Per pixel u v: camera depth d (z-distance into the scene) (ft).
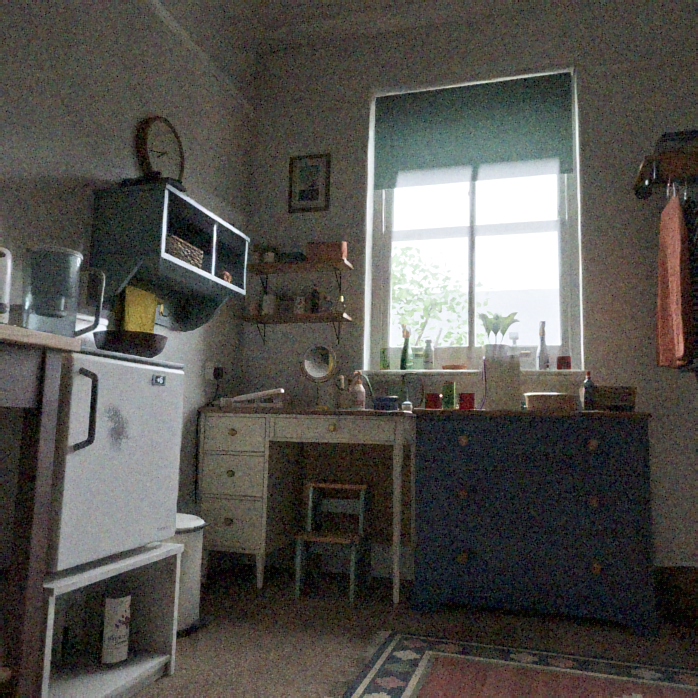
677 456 8.445
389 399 8.223
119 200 6.868
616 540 7.167
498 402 8.003
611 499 7.236
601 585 7.153
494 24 9.954
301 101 10.777
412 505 9.113
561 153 9.525
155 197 6.738
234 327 10.217
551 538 7.367
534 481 7.500
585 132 9.335
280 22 10.690
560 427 7.492
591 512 7.279
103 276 5.164
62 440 4.386
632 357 8.760
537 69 9.741
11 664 3.875
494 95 9.942
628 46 9.313
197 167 9.149
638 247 8.919
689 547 8.270
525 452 7.570
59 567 4.316
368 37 10.564
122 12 7.508
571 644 6.601
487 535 7.575
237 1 10.122
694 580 8.036
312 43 10.840
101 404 4.752
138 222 6.760
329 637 6.643
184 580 6.590
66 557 4.377
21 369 3.931
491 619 7.394
